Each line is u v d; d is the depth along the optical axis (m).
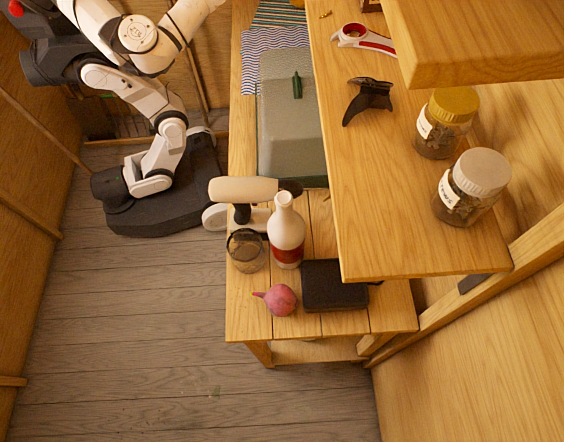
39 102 1.864
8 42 1.674
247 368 1.585
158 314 1.716
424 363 0.891
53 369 1.621
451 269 0.453
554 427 0.447
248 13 1.369
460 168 0.413
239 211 0.815
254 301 0.854
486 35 0.176
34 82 1.143
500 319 0.549
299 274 0.880
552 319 0.438
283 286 0.801
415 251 0.466
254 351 1.106
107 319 1.716
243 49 1.267
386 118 0.571
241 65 1.235
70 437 1.492
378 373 1.411
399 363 1.111
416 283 0.914
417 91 0.595
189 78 2.095
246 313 0.842
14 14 0.915
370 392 1.516
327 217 0.947
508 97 0.494
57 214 1.952
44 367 1.627
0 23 1.634
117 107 2.080
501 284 0.502
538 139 0.441
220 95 2.221
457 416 0.721
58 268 1.852
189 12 0.778
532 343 0.477
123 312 1.728
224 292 1.750
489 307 0.578
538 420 0.476
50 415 1.534
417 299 0.914
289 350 1.392
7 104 1.642
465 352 0.670
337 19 0.692
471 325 0.641
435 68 0.173
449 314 0.661
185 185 1.845
